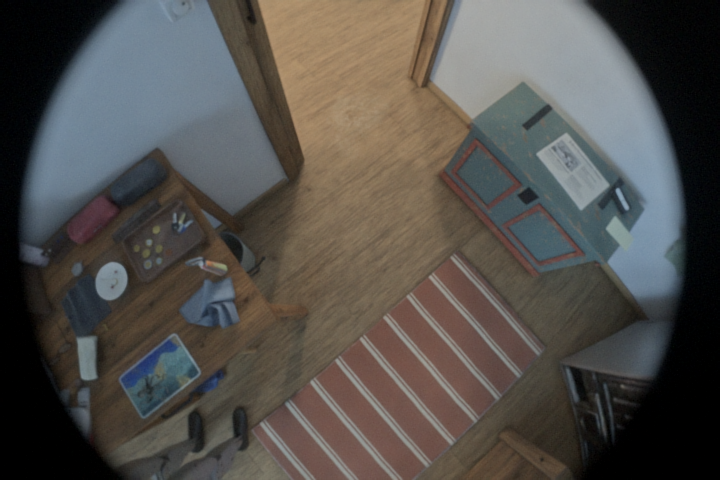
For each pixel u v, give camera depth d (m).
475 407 1.353
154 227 0.775
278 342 1.431
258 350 1.421
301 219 1.584
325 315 1.465
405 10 1.972
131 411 0.664
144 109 0.737
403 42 1.892
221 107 0.925
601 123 1.068
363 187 1.632
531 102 1.159
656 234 1.118
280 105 1.169
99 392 0.672
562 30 0.949
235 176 1.281
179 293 0.740
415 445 1.315
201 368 0.696
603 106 1.014
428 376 1.394
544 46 1.058
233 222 1.431
